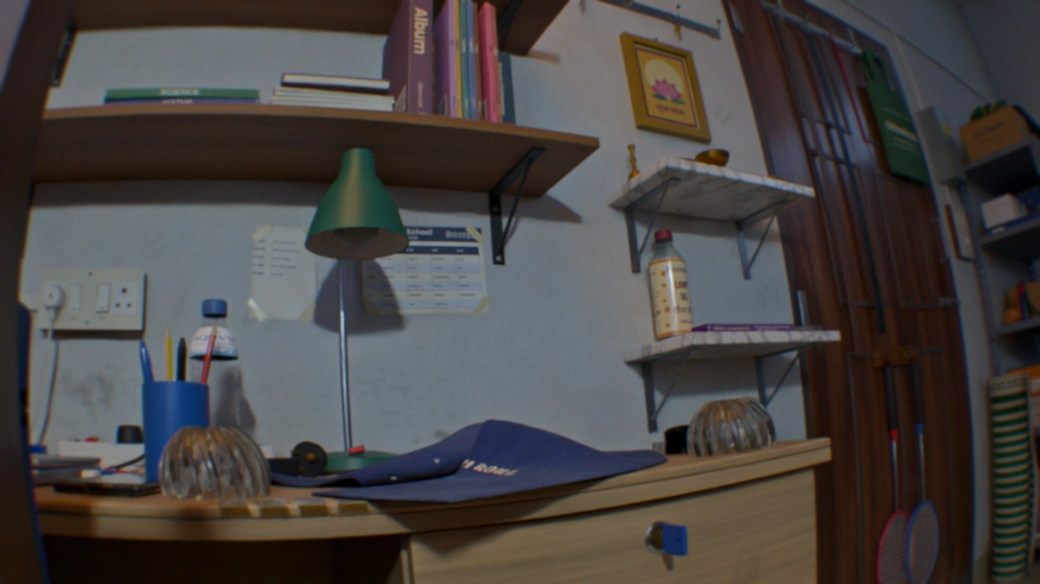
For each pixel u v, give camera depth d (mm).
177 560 686
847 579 1293
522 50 1162
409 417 951
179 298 833
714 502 482
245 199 903
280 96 737
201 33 909
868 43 1881
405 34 867
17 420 92
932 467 1533
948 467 1579
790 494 520
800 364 1330
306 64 985
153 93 670
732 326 1012
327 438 891
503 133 862
